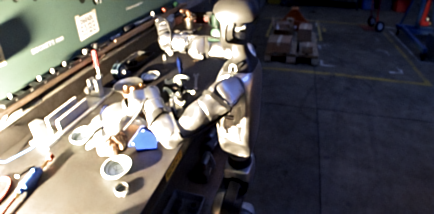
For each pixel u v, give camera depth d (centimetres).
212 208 97.0
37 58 102.7
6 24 87.9
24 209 67.5
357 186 186.8
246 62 80.7
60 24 112.4
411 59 388.0
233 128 85.8
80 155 87.3
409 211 163.0
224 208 94.6
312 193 185.7
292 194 186.6
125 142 91.7
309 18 618.5
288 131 250.0
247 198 186.6
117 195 71.9
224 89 73.1
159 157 85.2
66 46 117.5
